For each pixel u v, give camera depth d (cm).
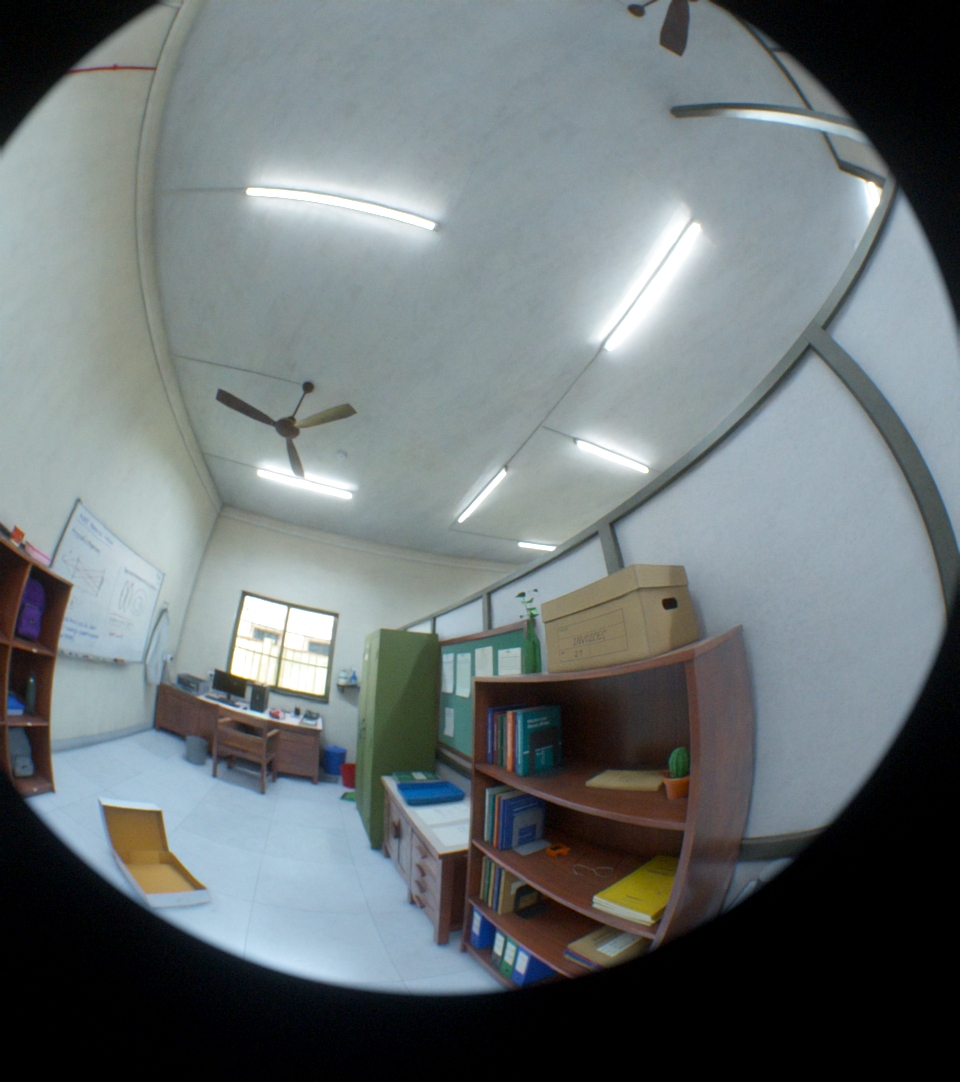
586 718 72.9
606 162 98.0
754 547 47.5
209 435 285.4
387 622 406.0
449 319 192.0
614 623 55.8
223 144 81.6
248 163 97.3
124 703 119.5
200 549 341.8
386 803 112.5
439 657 203.5
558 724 72.5
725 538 57.1
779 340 152.1
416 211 135.4
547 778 53.3
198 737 160.7
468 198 128.4
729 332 164.8
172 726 165.8
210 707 195.1
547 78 62.7
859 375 19.2
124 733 98.4
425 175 118.0
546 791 44.8
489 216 136.3
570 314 182.0
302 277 164.5
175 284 150.0
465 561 514.7
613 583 59.9
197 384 228.7
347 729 288.1
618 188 109.1
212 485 362.4
